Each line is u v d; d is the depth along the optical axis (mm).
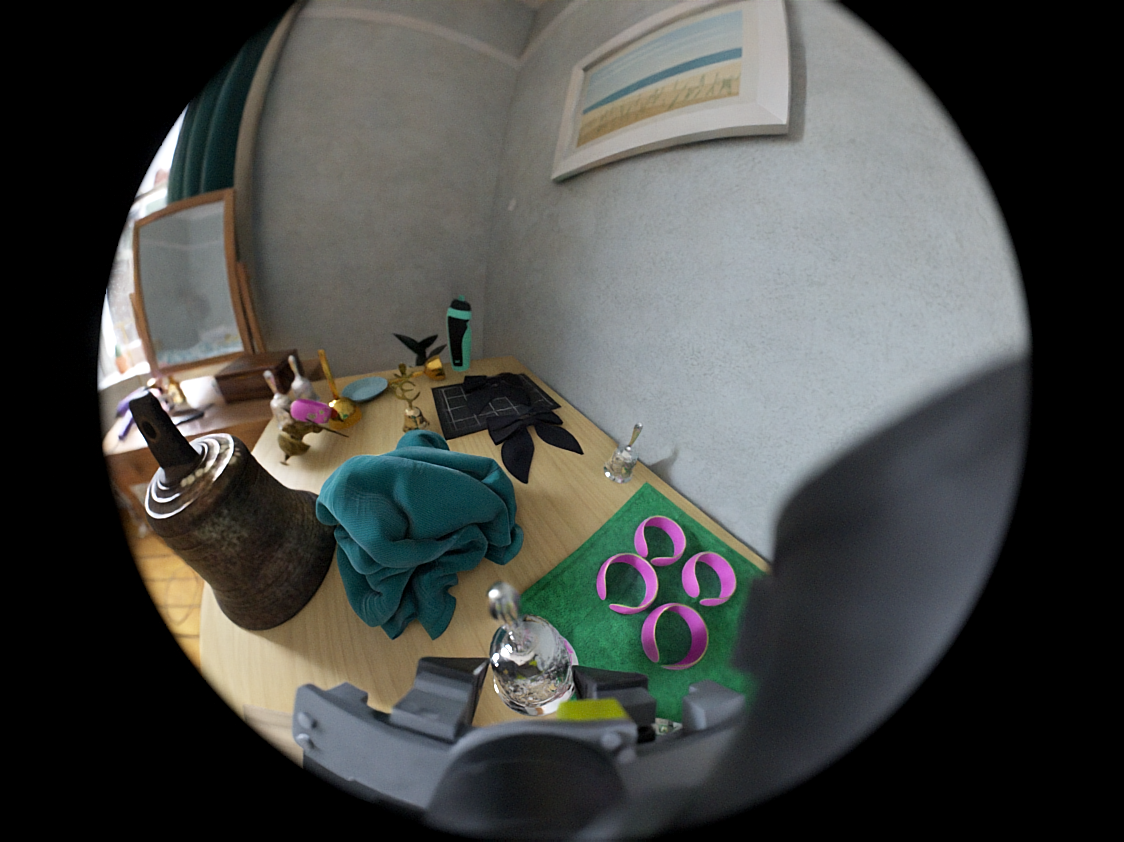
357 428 328
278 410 242
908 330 89
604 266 439
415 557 127
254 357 313
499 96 566
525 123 554
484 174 762
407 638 110
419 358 883
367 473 146
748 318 248
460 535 177
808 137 107
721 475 308
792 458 218
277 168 248
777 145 142
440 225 778
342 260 590
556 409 540
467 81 458
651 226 332
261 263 365
